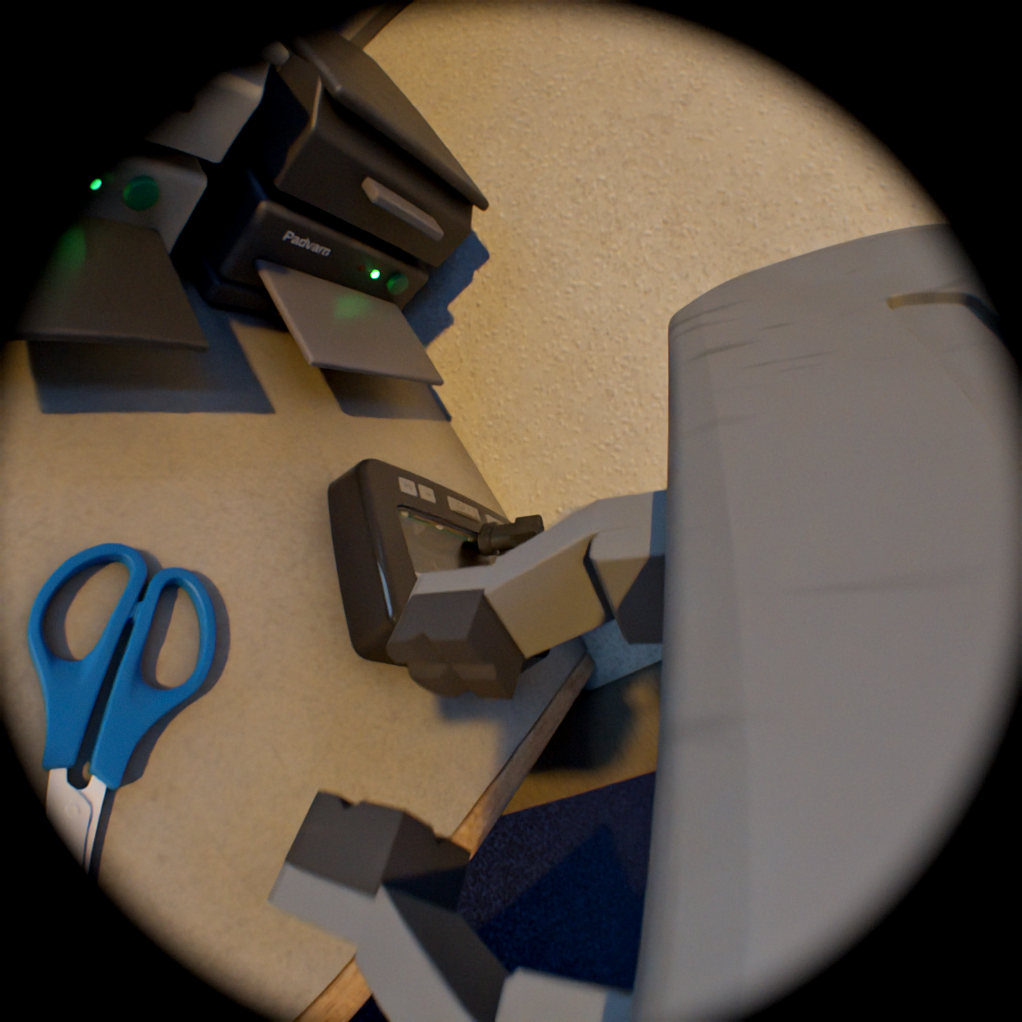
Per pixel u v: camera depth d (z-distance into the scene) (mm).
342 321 255
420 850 53
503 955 941
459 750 218
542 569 73
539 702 284
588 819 1407
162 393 190
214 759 139
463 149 339
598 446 338
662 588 67
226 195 209
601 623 83
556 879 1179
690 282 291
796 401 61
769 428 60
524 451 364
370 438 291
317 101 178
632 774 359
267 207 202
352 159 205
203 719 142
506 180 330
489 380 366
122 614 133
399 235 269
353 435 279
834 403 58
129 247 159
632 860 1459
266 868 132
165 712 129
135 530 155
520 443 364
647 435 321
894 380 56
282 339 273
